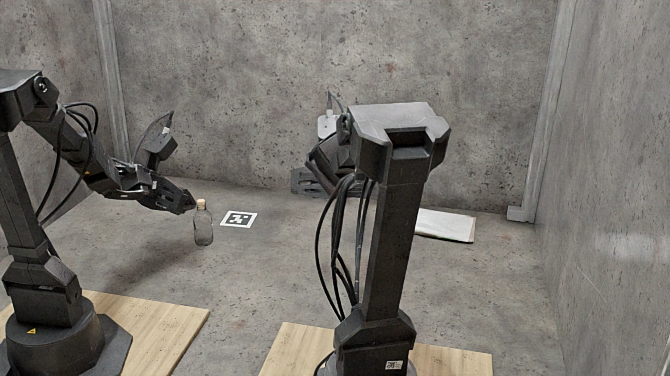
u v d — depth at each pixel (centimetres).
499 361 92.0
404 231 61.5
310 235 127.2
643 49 70.4
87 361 84.8
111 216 133.1
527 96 125.6
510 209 134.8
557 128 118.4
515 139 130.1
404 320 71.0
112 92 143.9
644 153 66.2
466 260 119.2
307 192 101.7
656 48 65.9
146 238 124.4
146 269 113.6
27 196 74.4
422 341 96.0
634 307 63.9
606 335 72.4
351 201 142.8
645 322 60.2
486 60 124.3
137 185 101.1
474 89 127.4
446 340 96.4
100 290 106.9
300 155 143.3
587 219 87.6
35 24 117.3
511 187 135.0
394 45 127.1
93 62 138.1
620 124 76.4
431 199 140.6
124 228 128.1
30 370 81.1
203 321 98.5
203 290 107.7
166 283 109.5
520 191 134.9
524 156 131.2
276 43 132.7
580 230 91.1
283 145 143.1
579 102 101.4
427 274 114.2
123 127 149.6
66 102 129.8
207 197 143.1
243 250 120.9
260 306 103.7
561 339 95.3
